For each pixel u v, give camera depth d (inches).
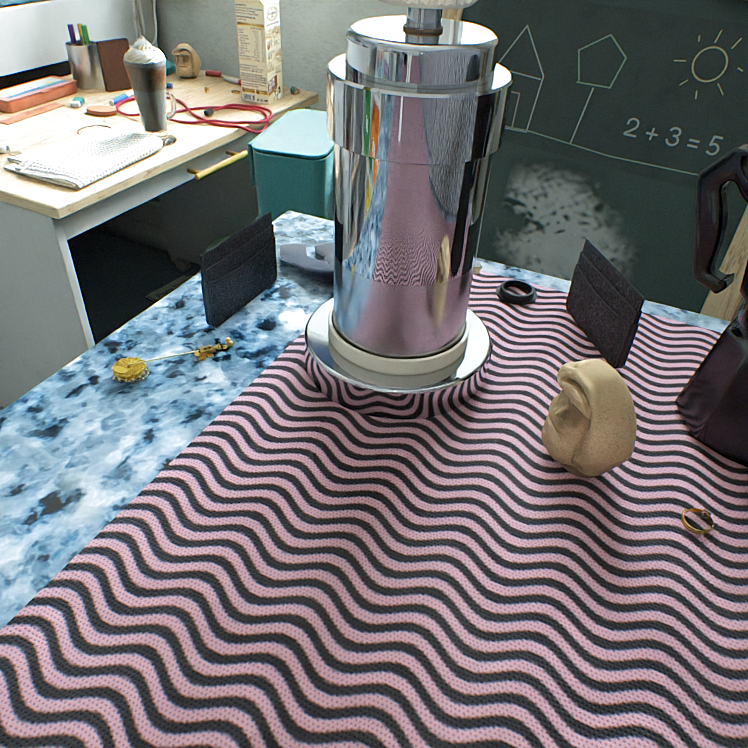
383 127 14.63
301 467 17.38
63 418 18.55
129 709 12.31
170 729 12.06
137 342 21.55
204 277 21.04
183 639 13.44
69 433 18.08
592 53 36.11
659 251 37.03
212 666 13.02
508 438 18.60
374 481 17.09
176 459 17.41
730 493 17.30
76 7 63.13
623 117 36.13
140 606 13.99
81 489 16.53
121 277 85.40
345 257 17.65
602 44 35.71
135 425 18.45
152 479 16.89
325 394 19.63
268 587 14.48
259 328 22.49
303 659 13.22
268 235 23.57
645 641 13.85
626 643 13.79
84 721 12.10
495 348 22.06
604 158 37.25
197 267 88.30
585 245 22.62
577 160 38.12
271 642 13.47
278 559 15.07
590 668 13.33
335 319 19.62
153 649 13.25
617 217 37.76
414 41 14.17
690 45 33.50
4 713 12.15
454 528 15.99
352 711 12.45
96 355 20.91
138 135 50.04
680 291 36.99
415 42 14.10
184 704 12.42
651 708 12.74
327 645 13.47
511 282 25.21
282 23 65.73
